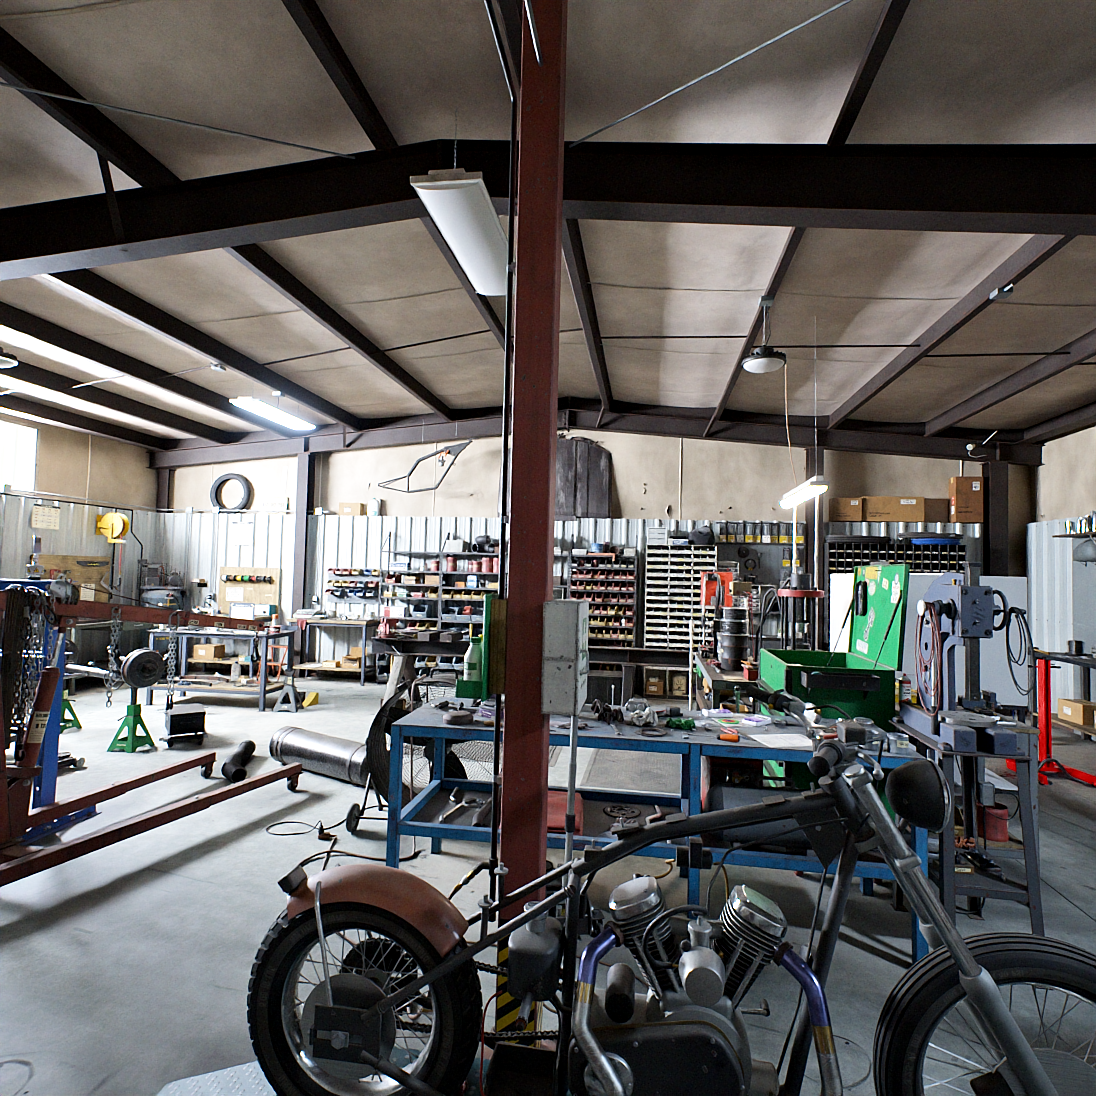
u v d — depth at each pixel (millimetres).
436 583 9314
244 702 7896
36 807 3968
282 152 3906
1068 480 7901
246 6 2974
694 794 2943
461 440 9877
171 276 5283
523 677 2214
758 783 3082
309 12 2796
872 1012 2526
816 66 3076
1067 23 2723
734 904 1584
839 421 8340
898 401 7882
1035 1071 1387
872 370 7012
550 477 2237
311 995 1669
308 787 4899
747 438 9004
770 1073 1567
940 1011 1495
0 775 3319
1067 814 4787
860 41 2942
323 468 10192
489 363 7801
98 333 6326
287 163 4007
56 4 2917
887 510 8754
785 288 5335
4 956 2763
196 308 5893
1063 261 4476
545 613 2131
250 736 6328
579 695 2134
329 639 9900
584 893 1691
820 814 1588
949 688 3183
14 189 4124
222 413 9142
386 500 10009
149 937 2909
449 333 6783
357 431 9801
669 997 1560
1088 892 3583
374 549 9852
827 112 3379
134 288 5498
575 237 4817
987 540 8624
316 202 3791
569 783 2899
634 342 6919
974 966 1419
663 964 1486
